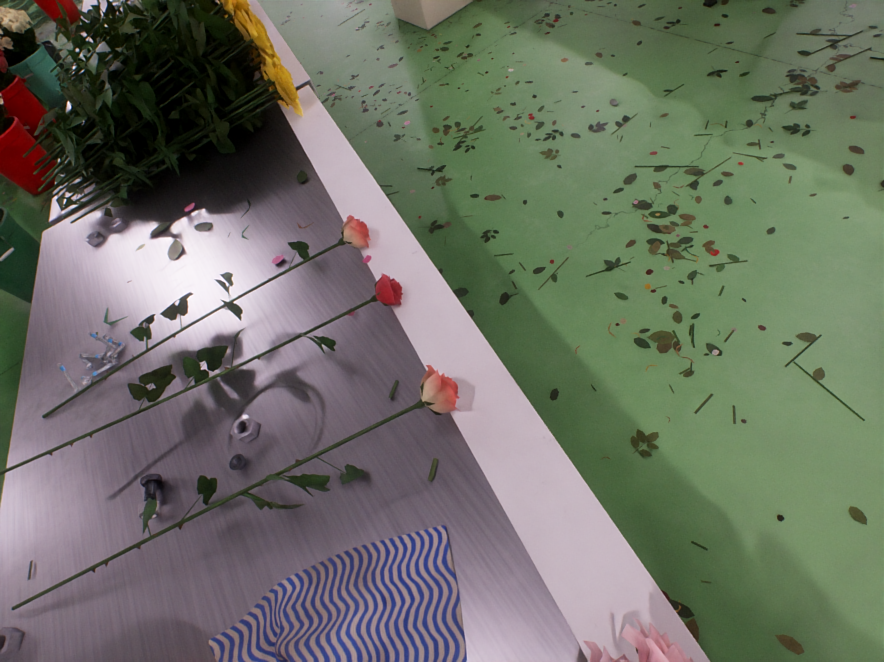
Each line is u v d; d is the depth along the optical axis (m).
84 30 1.327
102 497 0.628
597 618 0.406
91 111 0.984
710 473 1.204
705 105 1.930
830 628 0.987
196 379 0.666
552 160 2.009
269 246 0.824
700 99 1.957
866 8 1.974
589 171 1.911
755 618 1.028
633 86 2.124
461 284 1.777
